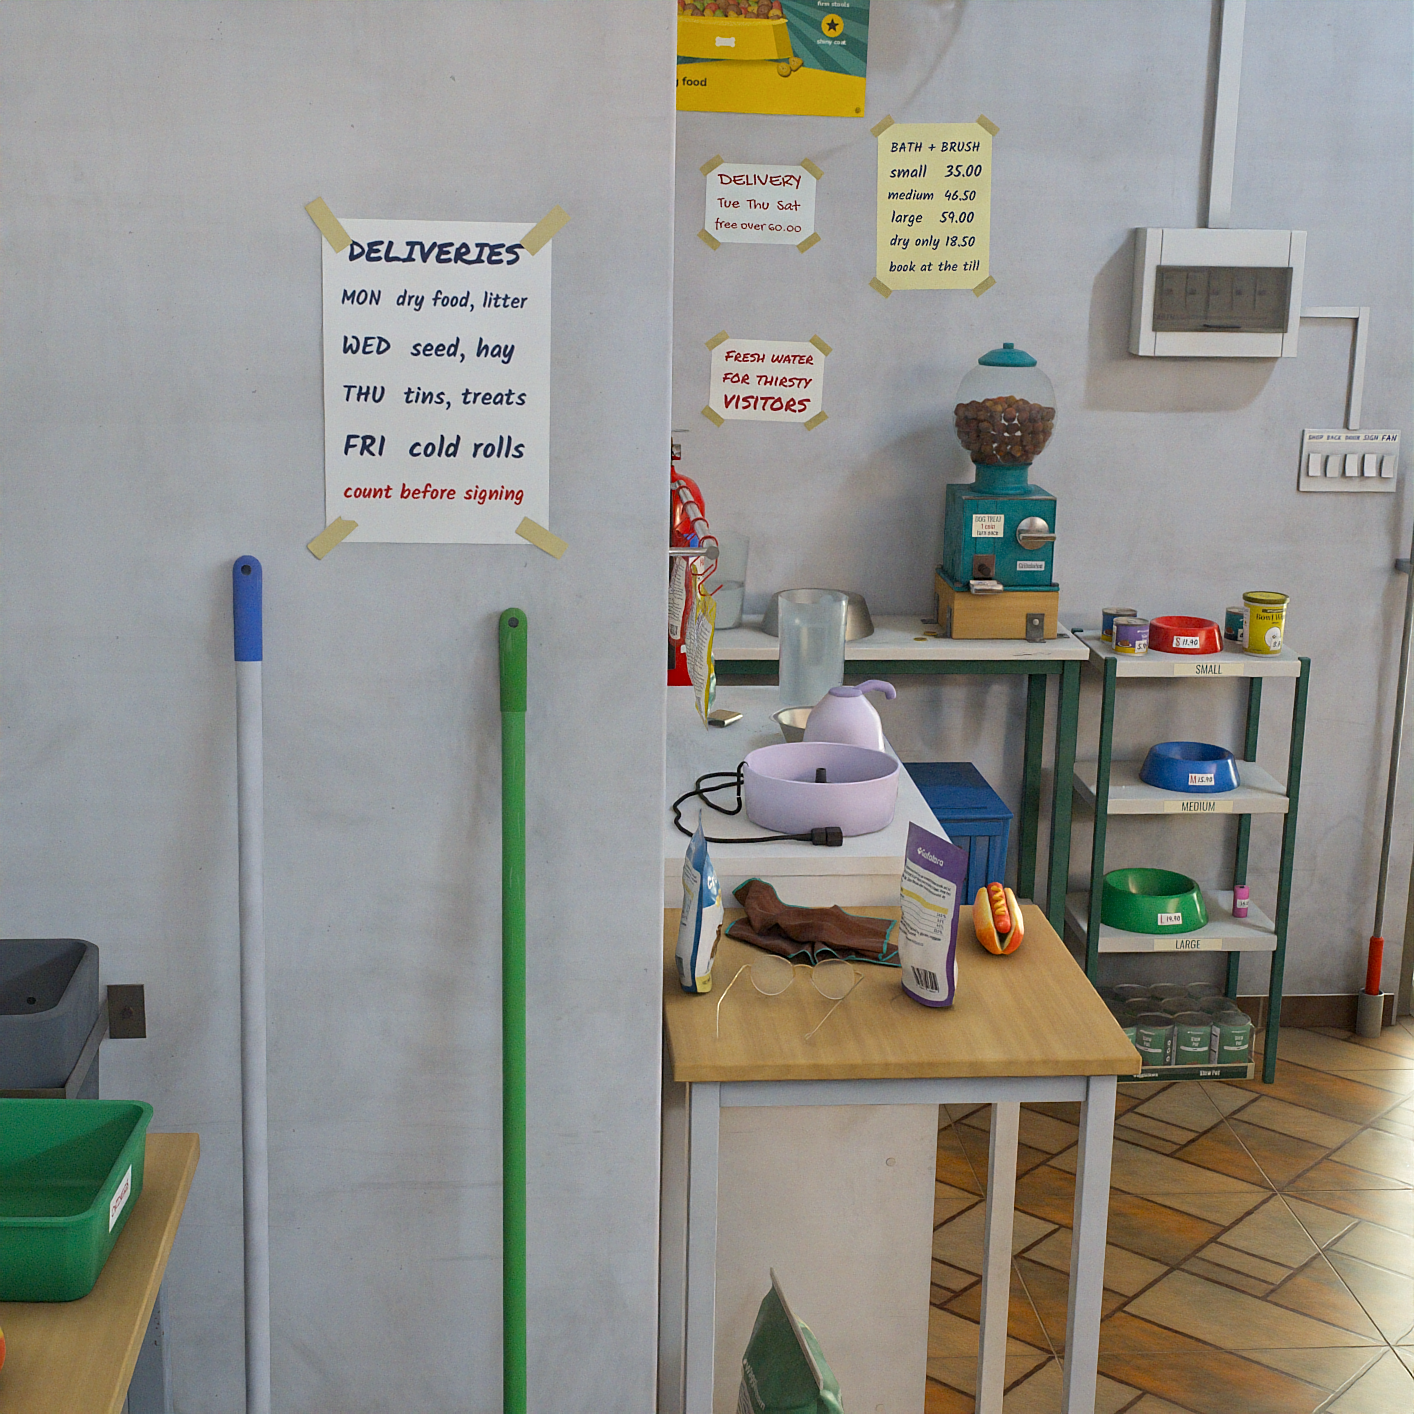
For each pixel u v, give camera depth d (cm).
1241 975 453.4
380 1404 235.1
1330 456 425.8
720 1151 290.0
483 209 205.9
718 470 419.3
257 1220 215.8
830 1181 292.3
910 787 311.7
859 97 404.4
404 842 220.2
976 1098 238.2
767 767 302.8
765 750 302.1
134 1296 171.2
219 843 218.7
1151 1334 336.6
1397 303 421.9
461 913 222.5
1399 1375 326.6
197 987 222.1
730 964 259.9
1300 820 446.1
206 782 217.1
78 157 201.9
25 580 210.9
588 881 222.7
